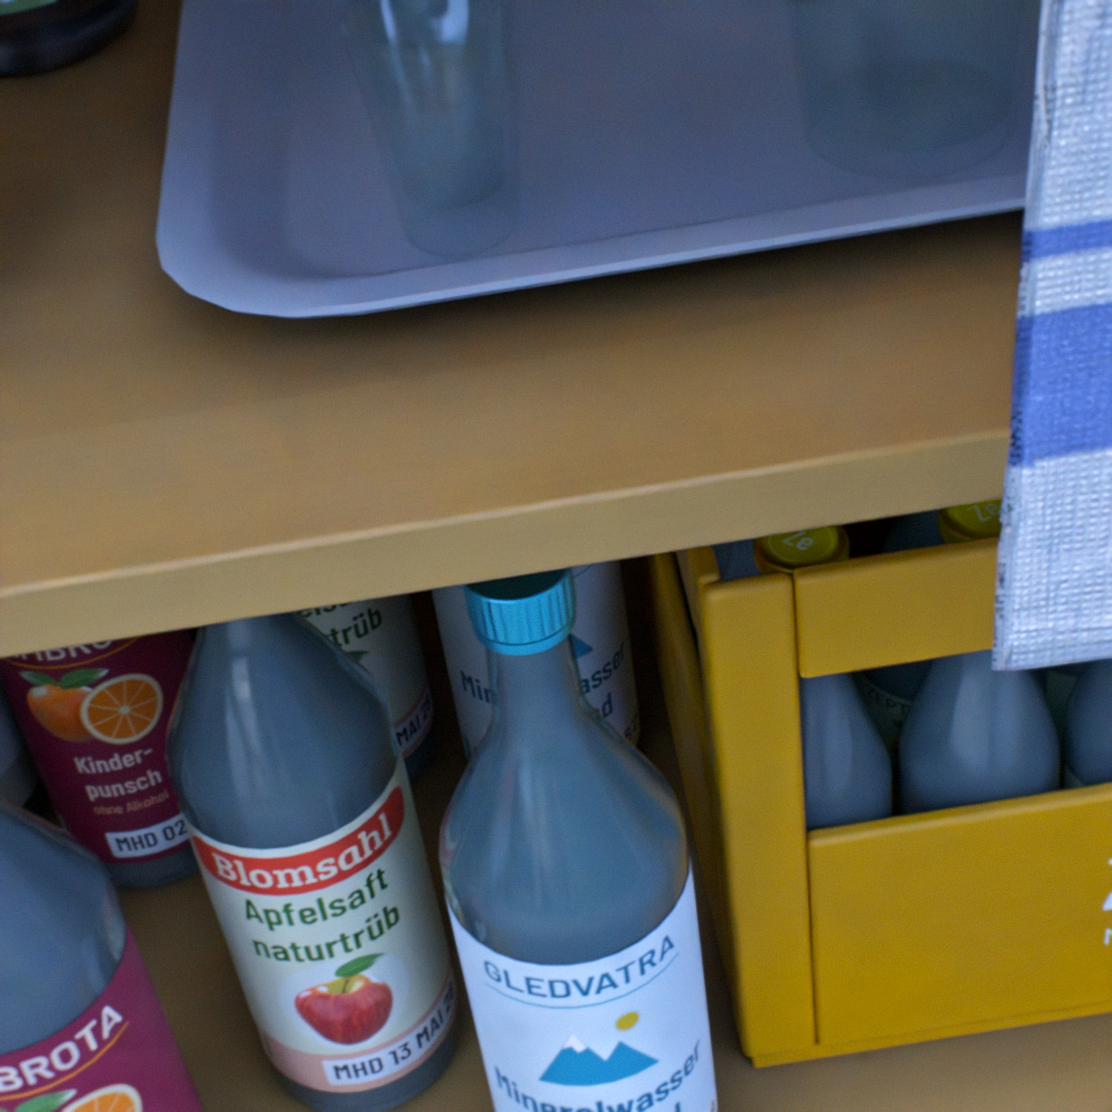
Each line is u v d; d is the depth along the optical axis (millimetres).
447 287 463
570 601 564
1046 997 753
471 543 427
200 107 556
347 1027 735
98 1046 636
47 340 501
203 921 867
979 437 423
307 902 688
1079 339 303
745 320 469
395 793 694
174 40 639
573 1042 641
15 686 811
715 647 619
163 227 503
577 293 487
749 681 629
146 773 838
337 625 834
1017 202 462
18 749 898
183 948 856
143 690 814
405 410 457
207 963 848
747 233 465
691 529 431
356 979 720
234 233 505
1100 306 299
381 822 688
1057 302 299
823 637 620
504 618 555
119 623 432
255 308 468
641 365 459
